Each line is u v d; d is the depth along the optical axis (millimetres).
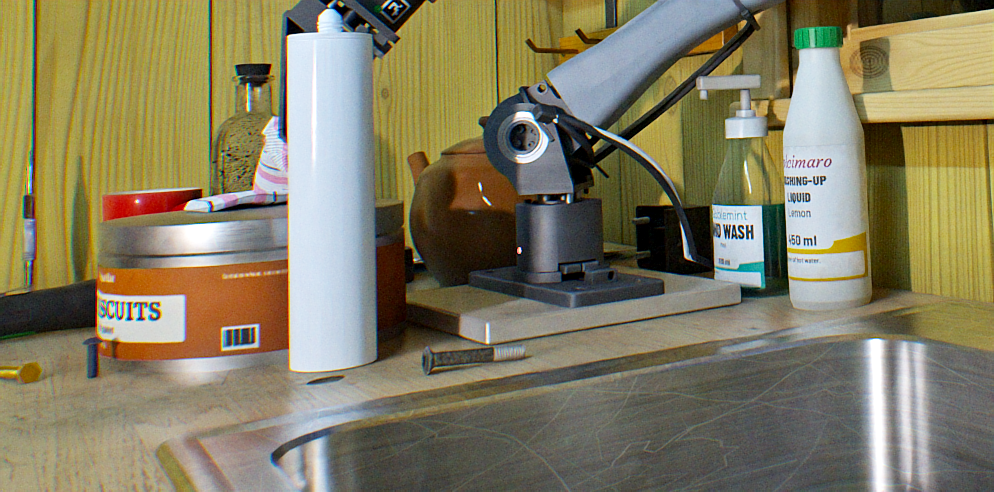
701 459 675
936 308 815
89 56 1185
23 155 1146
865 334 737
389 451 583
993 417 659
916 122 913
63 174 1162
